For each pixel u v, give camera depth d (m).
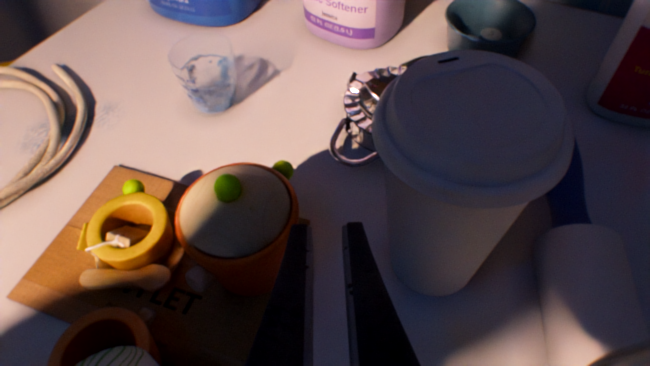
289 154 0.393
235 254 0.253
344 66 0.463
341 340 0.293
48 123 0.431
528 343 0.287
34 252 0.344
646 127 0.392
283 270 0.097
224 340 0.293
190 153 0.399
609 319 0.242
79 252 0.338
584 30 0.482
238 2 0.500
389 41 0.486
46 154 0.392
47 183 0.385
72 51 0.500
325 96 0.437
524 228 0.338
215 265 0.254
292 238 0.105
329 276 0.321
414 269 0.283
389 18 0.459
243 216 0.252
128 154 0.402
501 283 0.312
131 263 0.298
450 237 0.232
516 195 0.191
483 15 0.482
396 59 0.466
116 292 0.317
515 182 0.192
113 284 0.304
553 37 0.477
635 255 0.321
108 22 0.532
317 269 0.325
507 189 0.190
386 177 0.243
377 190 0.365
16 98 0.455
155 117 0.429
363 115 0.388
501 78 0.219
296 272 0.096
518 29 0.461
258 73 0.462
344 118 0.391
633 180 0.360
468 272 0.278
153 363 0.222
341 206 0.357
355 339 0.083
